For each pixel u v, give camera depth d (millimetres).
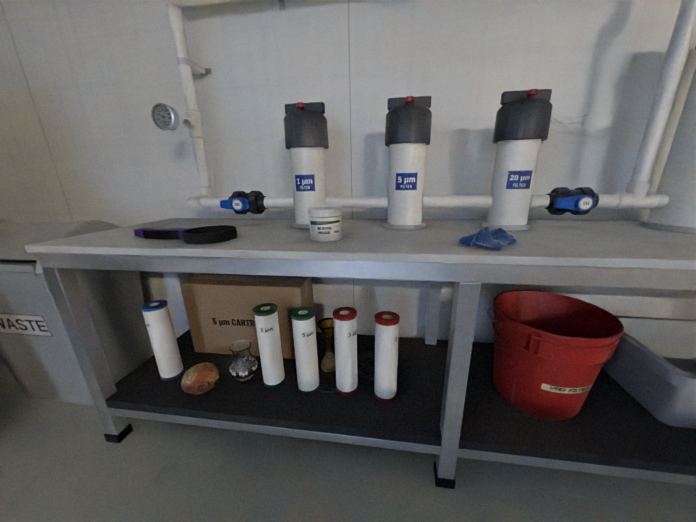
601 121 807
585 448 634
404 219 761
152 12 886
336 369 795
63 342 879
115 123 1017
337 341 756
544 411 706
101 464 781
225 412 748
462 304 550
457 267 529
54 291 693
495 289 1007
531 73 796
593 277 499
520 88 810
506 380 756
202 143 913
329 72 868
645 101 779
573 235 655
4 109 1062
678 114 777
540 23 759
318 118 724
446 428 651
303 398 791
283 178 991
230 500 688
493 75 810
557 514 648
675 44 601
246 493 703
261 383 852
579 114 810
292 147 754
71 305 707
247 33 867
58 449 827
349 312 757
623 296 950
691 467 593
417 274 544
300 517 651
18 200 1182
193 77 929
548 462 644
